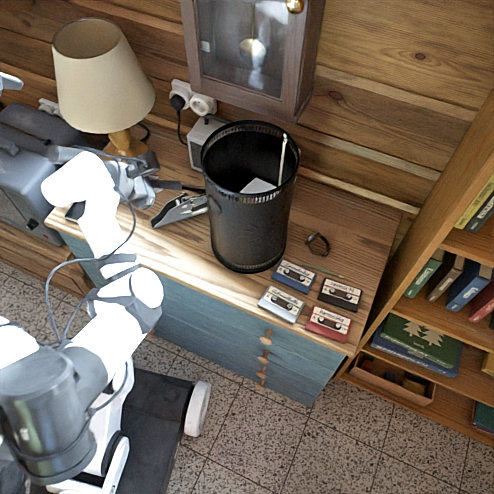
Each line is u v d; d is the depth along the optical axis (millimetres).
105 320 749
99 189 838
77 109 1069
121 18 1141
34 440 575
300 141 1220
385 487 1657
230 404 1805
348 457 1708
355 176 1237
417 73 915
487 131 753
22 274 2100
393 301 1120
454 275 1056
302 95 990
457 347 1390
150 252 1199
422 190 1171
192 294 1241
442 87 916
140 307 794
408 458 1706
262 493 1647
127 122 1105
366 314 1110
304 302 1116
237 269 1158
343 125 1111
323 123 1134
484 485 1661
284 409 1795
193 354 1908
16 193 1262
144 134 1416
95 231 849
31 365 615
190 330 1559
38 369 603
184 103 1222
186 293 1256
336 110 1083
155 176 1093
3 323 667
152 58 1209
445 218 816
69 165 841
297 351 1247
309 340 1138
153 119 1429
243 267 1135
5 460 766
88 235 856
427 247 891
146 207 1047
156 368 1878
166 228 1237
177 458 1705
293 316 1096
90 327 734
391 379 1731
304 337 1101
